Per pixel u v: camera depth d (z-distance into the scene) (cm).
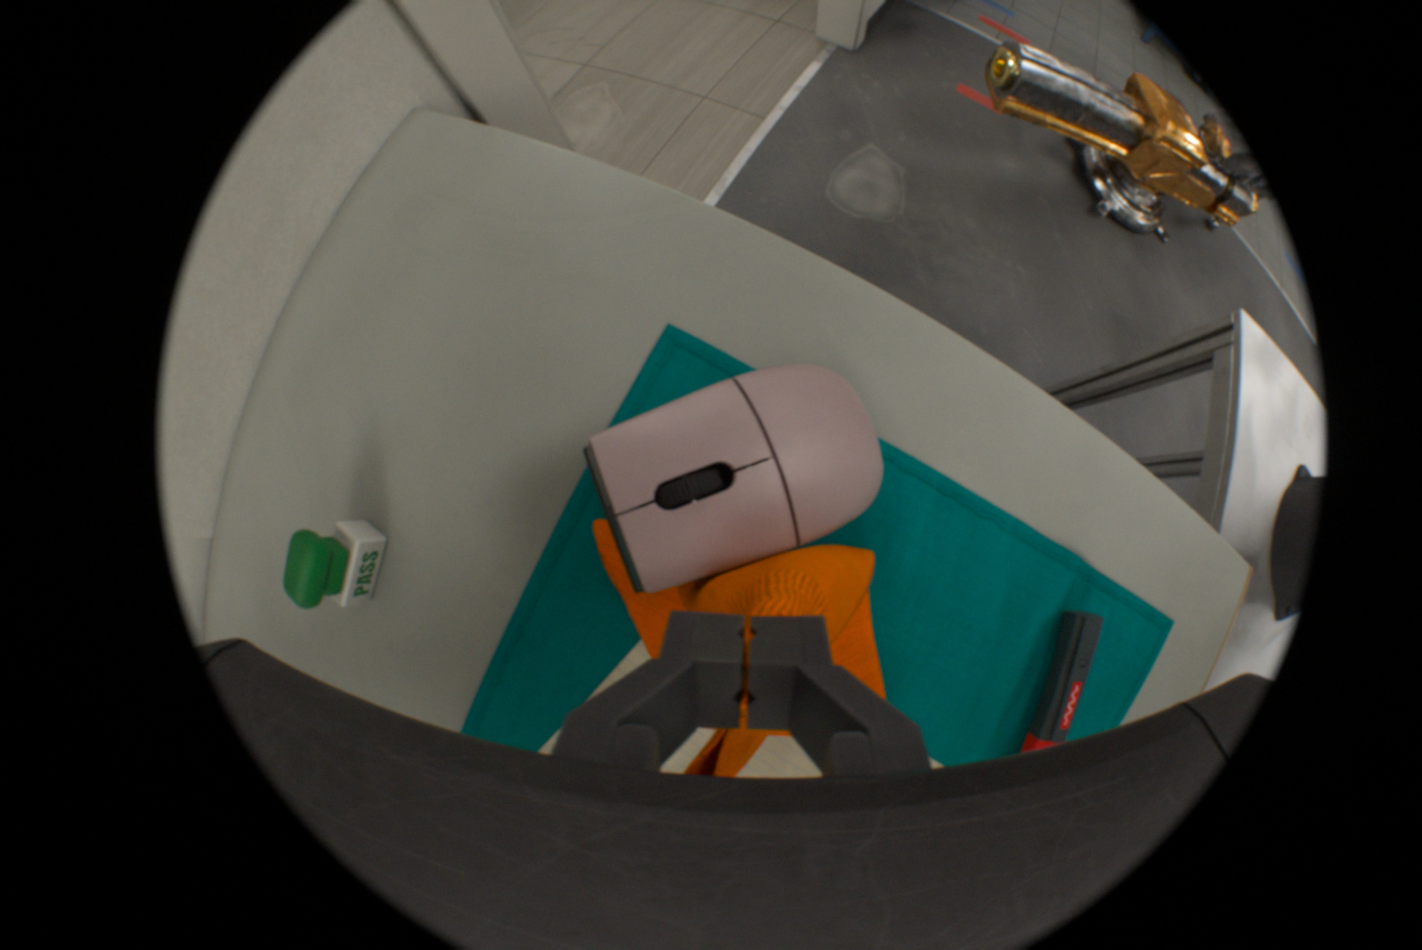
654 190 26.4
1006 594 23.5
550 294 25.9
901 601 23.6
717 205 119.5
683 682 7.9
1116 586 23.2
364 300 26.5
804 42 125.6
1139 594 23.2
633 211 26.3
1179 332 112.8
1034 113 91.1
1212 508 34.2
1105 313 114.0
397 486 25.1
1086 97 81.4
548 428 25.2
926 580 23.8
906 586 23.7
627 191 26.5
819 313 25.4
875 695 7.2
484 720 23.5
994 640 23.2
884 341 25.1
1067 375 112.6
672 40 127.1
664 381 25.2
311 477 25.4
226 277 20.2
